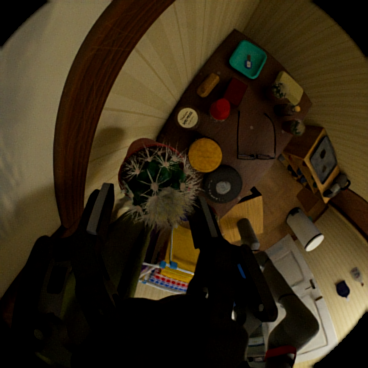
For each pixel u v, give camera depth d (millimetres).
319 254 984
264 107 294
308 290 684
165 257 729
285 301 138
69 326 74
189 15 61
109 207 70
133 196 66
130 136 195
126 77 88
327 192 561
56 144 51
